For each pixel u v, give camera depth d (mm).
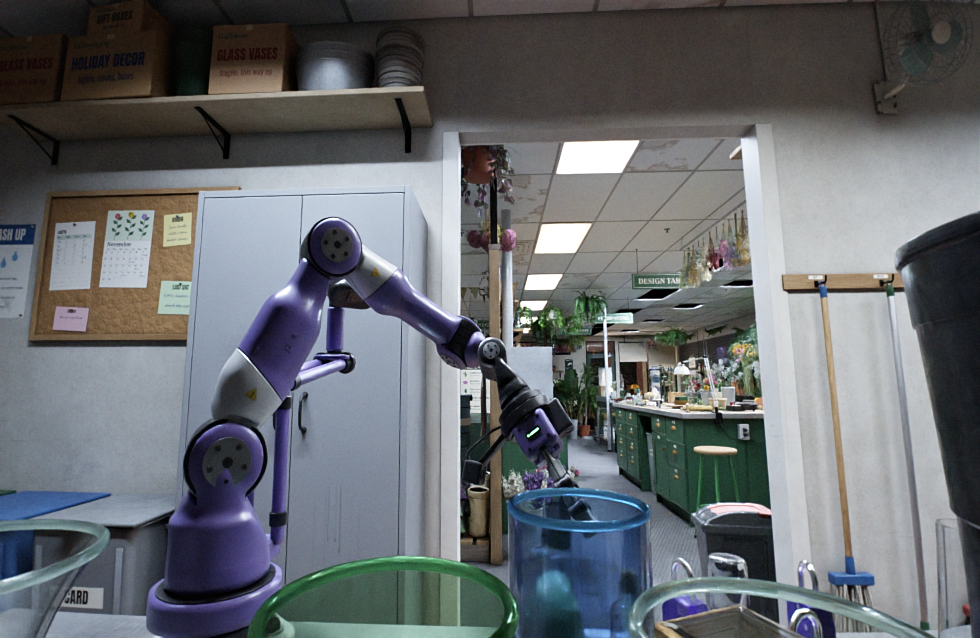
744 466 4163
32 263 2240
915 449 1921
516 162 3814
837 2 2203
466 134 2232
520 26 2271
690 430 4229
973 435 270
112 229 2227
